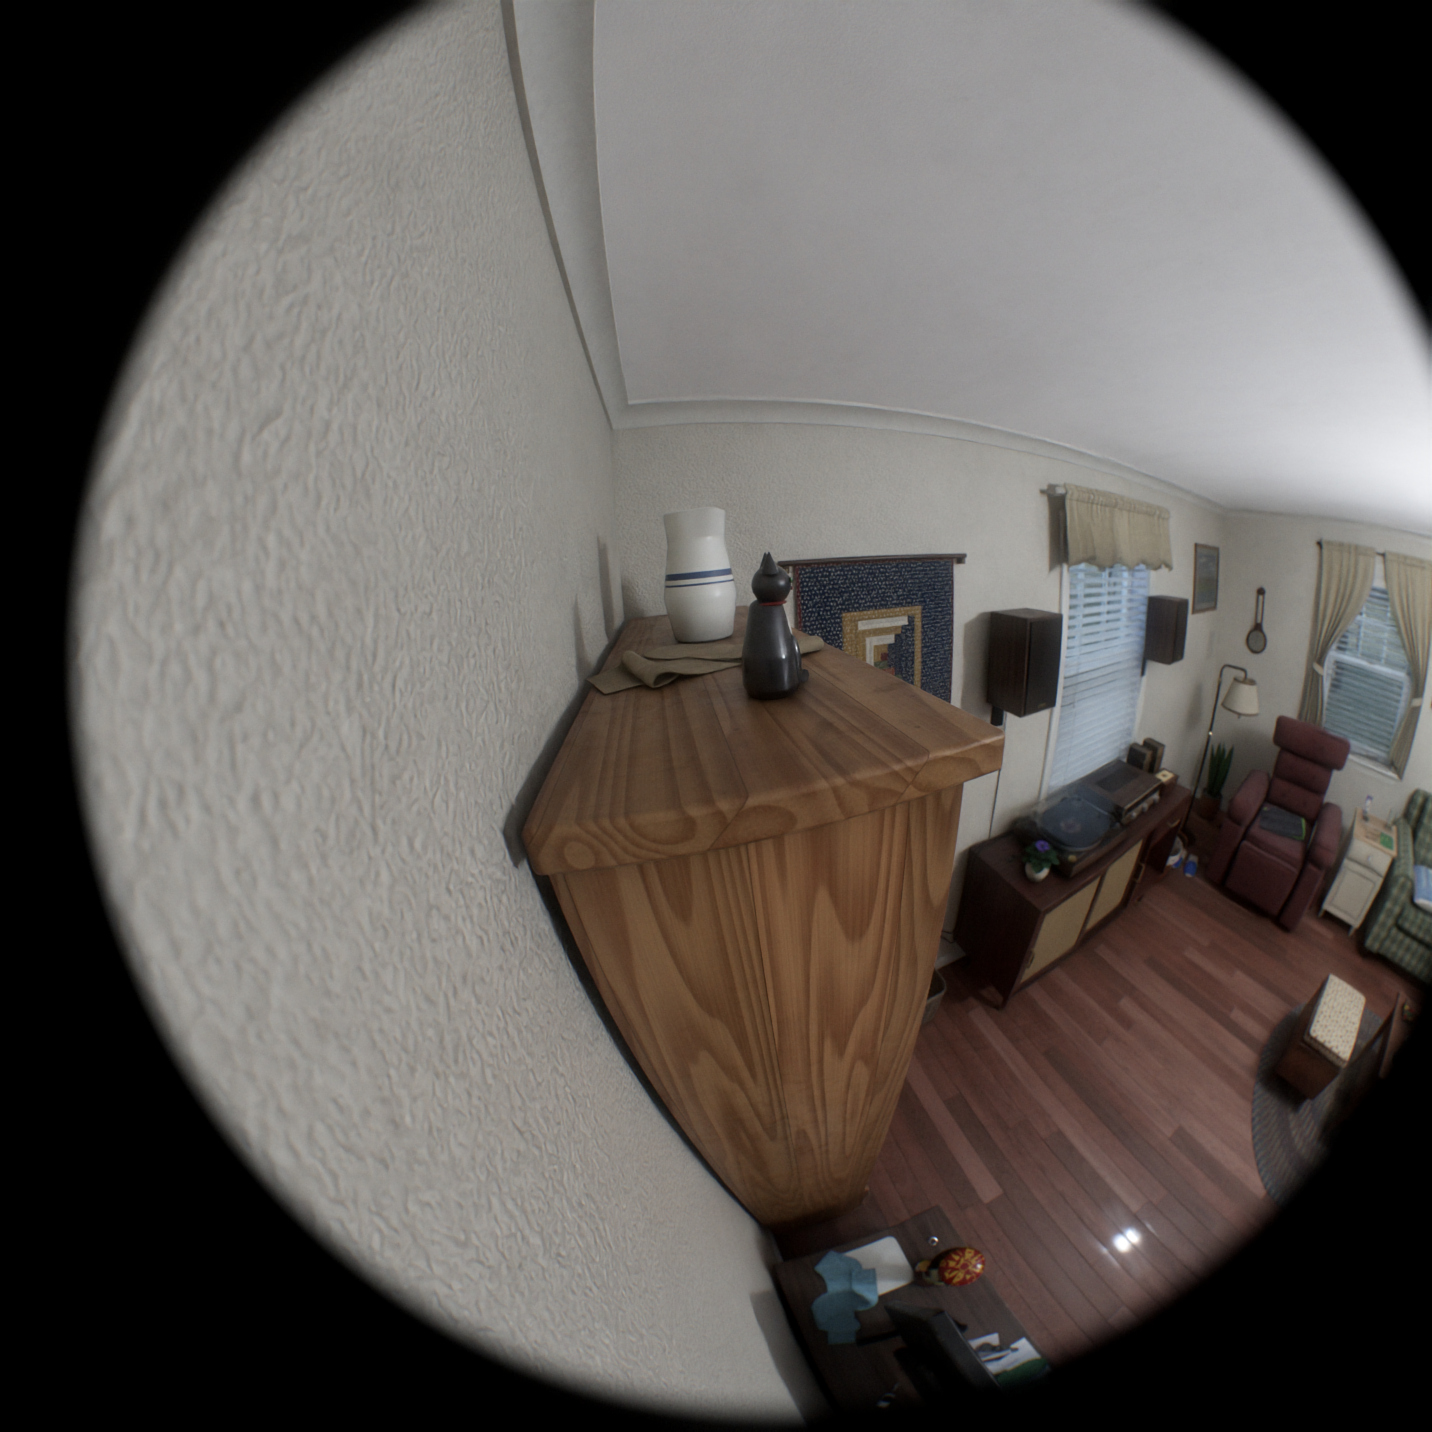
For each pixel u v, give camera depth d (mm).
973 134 191
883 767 239
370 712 99
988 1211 582
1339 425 322
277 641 57
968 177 256
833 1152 422
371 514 102
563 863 193
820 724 305
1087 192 216
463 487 181
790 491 1129
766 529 1131
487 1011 119
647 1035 257
